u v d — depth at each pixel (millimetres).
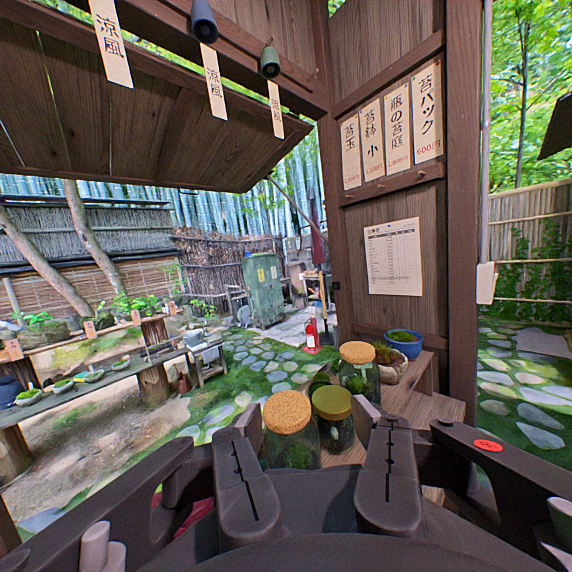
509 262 2858
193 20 468
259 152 1027
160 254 4532
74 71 520
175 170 995
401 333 739
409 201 774
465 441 70
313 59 857
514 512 56
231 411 2001
